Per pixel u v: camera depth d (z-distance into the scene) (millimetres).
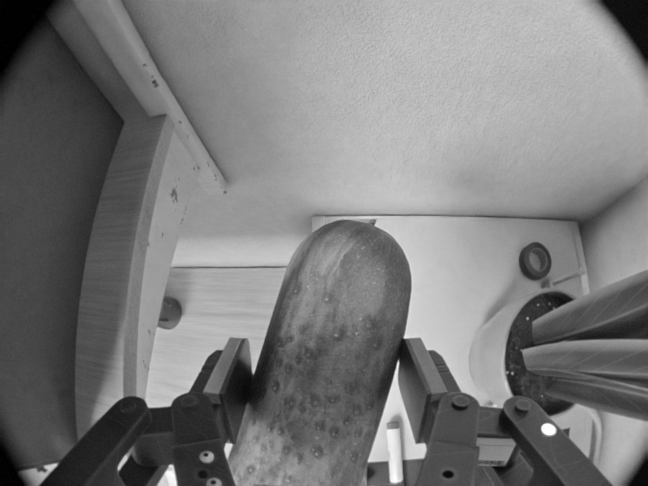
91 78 202
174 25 174
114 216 218
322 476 95
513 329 319
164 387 696
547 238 467
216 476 54
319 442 97
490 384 323
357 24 188
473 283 455
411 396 106
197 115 277
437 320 444
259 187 418
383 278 115
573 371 212
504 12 157
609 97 200
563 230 469
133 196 222
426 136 311
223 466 57
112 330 194
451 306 448
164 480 625
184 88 240
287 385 105
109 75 205
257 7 171
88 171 205
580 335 222
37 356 147
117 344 191
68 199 185
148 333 234
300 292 119
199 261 736
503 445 74
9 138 117
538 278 437
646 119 205
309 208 479
